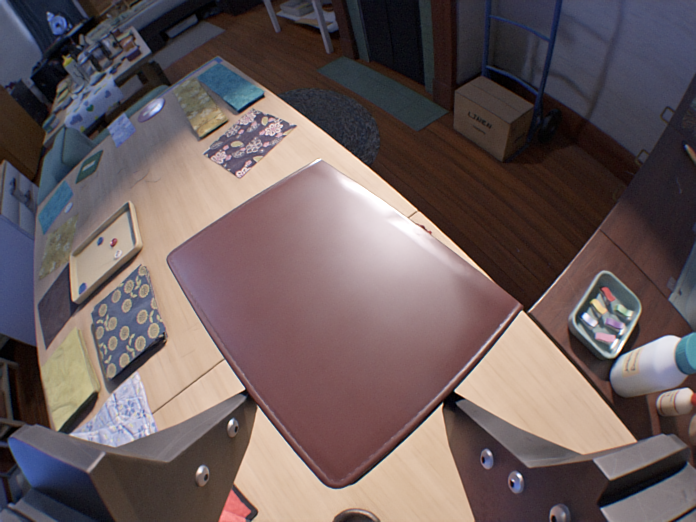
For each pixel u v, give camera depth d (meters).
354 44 1.922
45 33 3.173
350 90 1.869
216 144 0.526
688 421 0.268
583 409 0.253
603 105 1.113
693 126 0.467
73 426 0.345
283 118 0.519
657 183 0.435
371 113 1.733
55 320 0.440
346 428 0.096
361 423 0.097
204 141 0.541
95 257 0.473
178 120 0.603
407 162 1.526
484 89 1.322
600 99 1.107
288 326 0.118
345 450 0.092
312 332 0.117
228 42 2.695
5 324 1.143
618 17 0.758
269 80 2.122
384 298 0.123
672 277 0.362
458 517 0.237
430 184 1.446
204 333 0.373
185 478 0.065
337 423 0.097
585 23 0.906
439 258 0.131
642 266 0.385
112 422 0.339
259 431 0.310
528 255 1.210
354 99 1.819
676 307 0.342
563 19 0.981
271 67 2.215
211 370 0.351
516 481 0.061
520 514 0.058
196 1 3.011
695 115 0.479
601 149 1.263
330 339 0.115
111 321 0.395
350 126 1.709
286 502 0.272
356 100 1.811
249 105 0.558
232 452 0.091
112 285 0.441
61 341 0.418
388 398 0.101
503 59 1.447
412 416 0.097
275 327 0.119
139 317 0.387
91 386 0.350
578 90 1.184
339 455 0.091
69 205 0.580
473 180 1.413
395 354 0.110
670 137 0.469
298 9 2.158
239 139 0.517
